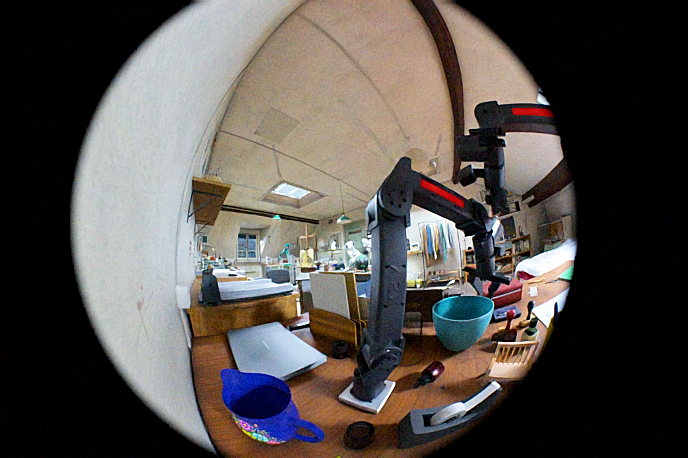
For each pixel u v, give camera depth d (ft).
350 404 0.451
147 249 0.364
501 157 0.435
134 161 0.179
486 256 0.675
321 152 6.692
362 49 2.098
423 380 0.444
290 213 16.014
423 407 0.256
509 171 3.828
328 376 0.772
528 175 2.558
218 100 1.323
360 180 9.733
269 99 3.590
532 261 1.871
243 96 3.222
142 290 0.257
